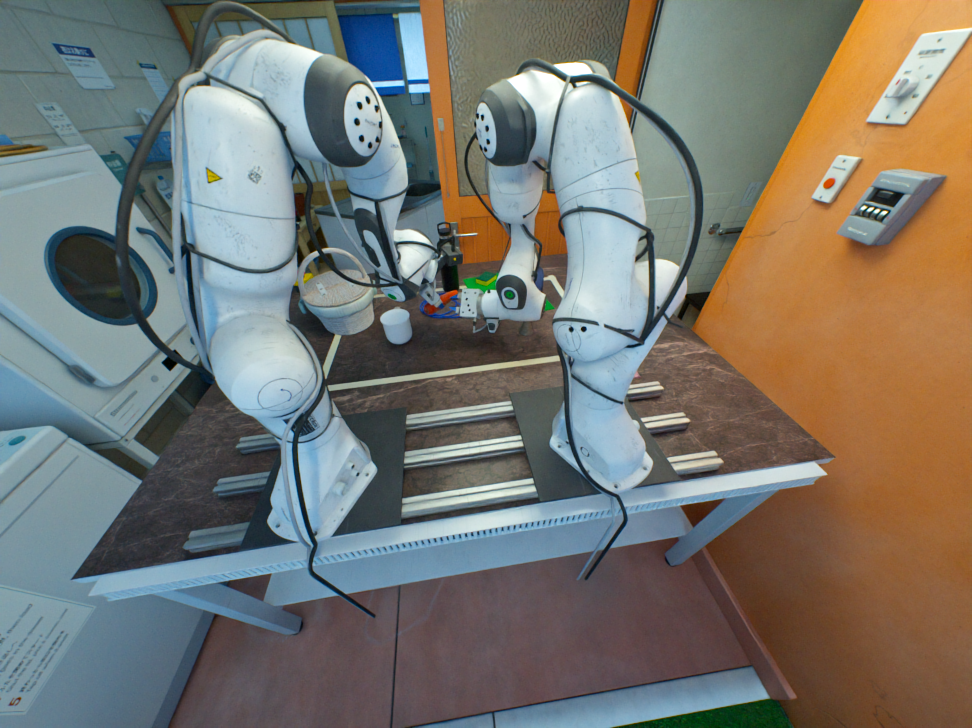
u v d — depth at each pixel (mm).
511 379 904
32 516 731
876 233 599
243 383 357
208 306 406
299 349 412
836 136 676
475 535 622
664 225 1781
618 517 1178
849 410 707
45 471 761
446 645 1105
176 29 2118
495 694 1011
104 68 1618
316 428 527
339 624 1163
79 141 1459
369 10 4272
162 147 1608
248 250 348
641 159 1546
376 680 1048
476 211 1585
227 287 366
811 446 702
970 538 558
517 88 422
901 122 577
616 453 590
